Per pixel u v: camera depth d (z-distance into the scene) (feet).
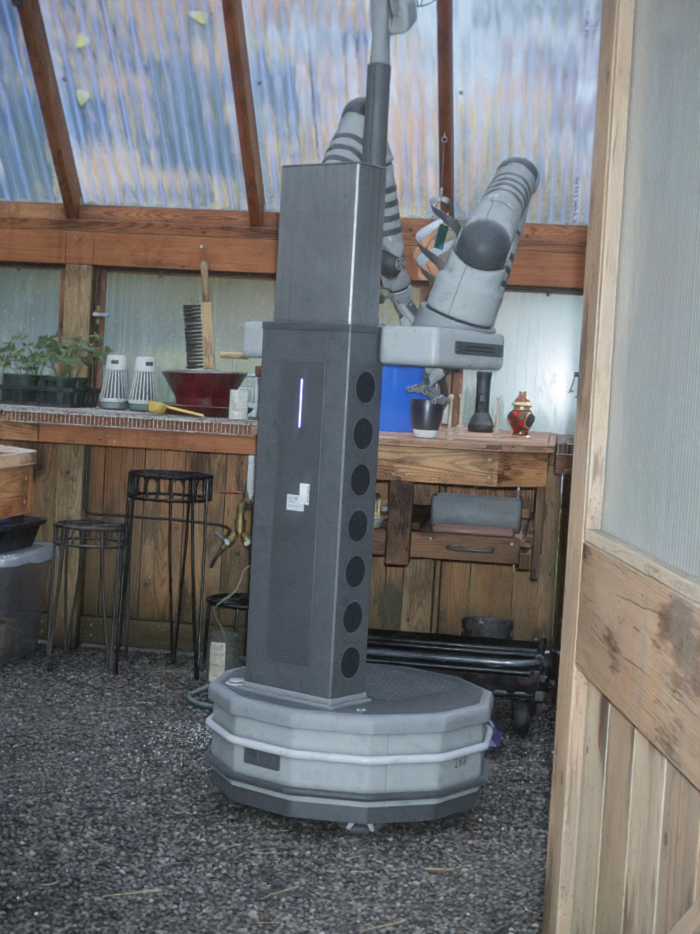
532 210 16.449
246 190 16.319
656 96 5.155
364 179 10.632
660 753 4.624
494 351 11.079
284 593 10.947
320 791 10.594
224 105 15.923
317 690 10.787
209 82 15.800
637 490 5.132
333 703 10.737
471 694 11.483
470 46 15.038
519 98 15.411
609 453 5.599
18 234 17.014
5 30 15.661
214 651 15.435
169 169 16.658
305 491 10.817
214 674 15.443
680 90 4.834
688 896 4.239
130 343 17.145
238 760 10.952
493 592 16.831
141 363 16.132
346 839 10.666
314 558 10.779
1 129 16.565
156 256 16.825
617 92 5.566
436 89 15.500
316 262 10.807
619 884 5.056
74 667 16.180
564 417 16.566
